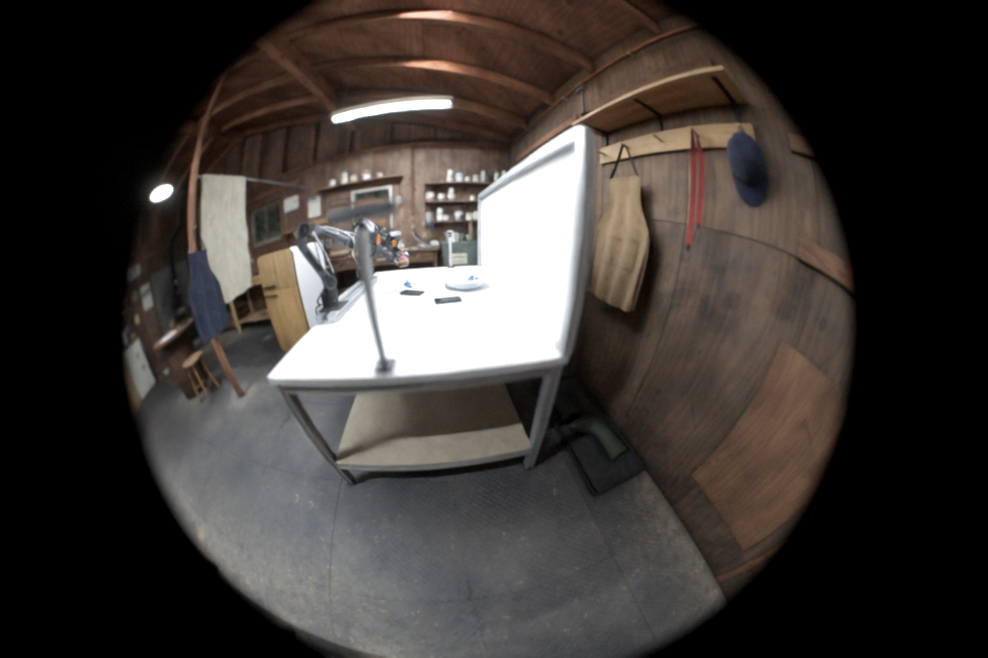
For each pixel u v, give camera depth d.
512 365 0.617
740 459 0.327
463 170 2.515
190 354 0.757
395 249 1.217
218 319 0.839
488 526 0.690
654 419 0.850
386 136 2.114
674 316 0.753
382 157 2.186
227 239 0.886
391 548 0.538
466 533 0.655
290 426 1.002
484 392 1.193
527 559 0.537
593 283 1.233
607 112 0.642
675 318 0.748
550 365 0.650
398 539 0.585
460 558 0.544
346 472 0.765
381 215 0.412
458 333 0.776
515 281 1.102
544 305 0.801
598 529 0.616
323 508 0.612
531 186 0.775
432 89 1.388
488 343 0.716
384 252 1.030
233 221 0.909
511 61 0.869
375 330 0.522
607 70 0.583
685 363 0.695
